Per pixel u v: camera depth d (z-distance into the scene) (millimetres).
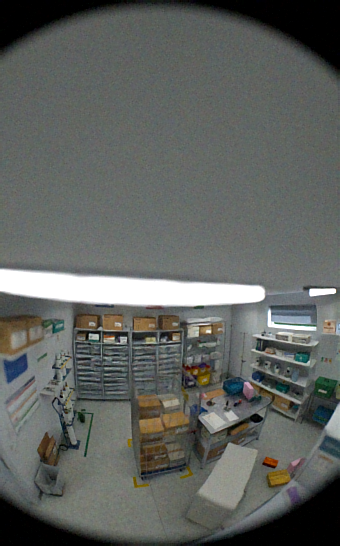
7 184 75
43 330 1257
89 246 245
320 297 1745
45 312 1695
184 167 86
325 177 54
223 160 75
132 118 51
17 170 66
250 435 1275
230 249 240
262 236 176
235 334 4082
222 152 68
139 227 179
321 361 1403
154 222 166
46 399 1276
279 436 1051
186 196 118
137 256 304
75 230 181
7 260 328
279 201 100
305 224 123
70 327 2741
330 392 883
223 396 1815
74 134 55
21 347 820
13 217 126
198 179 96
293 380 1658
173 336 3406
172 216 152
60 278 471
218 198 115
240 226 159
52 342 1833
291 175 68
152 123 54
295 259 259
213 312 4268
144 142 67
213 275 501
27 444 537
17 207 110
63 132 51
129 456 1189
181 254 283
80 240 216
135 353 3288
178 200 124
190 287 592
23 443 498
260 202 109
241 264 336
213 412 1464
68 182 94
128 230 187
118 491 535
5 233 162
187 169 87
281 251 223
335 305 1411
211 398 1822
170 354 3236
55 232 182
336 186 54
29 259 324
